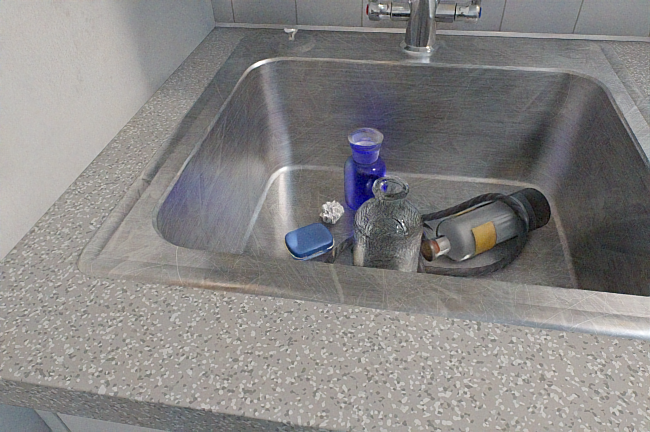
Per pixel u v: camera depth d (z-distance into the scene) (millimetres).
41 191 451
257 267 374
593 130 592
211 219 546
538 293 347
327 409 289
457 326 331
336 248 615
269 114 705
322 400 294
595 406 286
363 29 733
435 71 644
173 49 677
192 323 339
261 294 356
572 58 639
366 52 672
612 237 508
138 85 598
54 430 468
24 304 356
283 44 682
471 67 633
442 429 278
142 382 306
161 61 648
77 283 370
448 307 338
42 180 451
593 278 537
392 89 669
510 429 277
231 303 351
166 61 661
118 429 439
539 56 646
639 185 470
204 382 305
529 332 326
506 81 636
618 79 590
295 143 746
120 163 490
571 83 618
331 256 604
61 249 399
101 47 520
